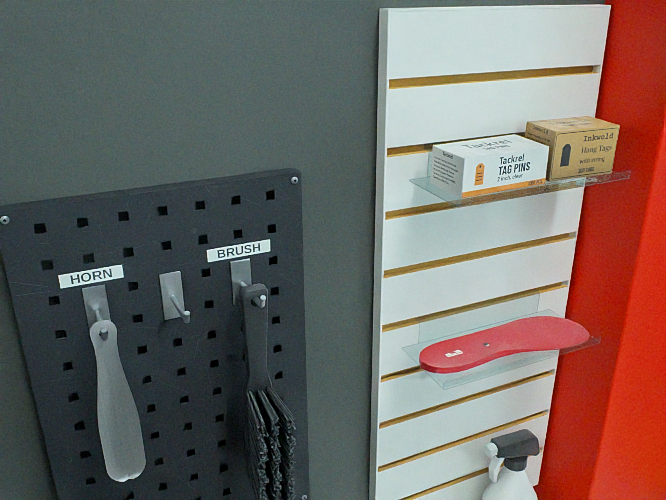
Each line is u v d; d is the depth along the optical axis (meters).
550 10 0.755
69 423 0.682
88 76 0.589
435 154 0.721
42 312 0.628
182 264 0.673
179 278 0.675
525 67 0.769
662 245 0.841
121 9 0.580
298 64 0.669
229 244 0.687
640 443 0.994
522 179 0.723
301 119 0.693
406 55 0.697
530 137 0.767
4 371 0.653
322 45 0.673
